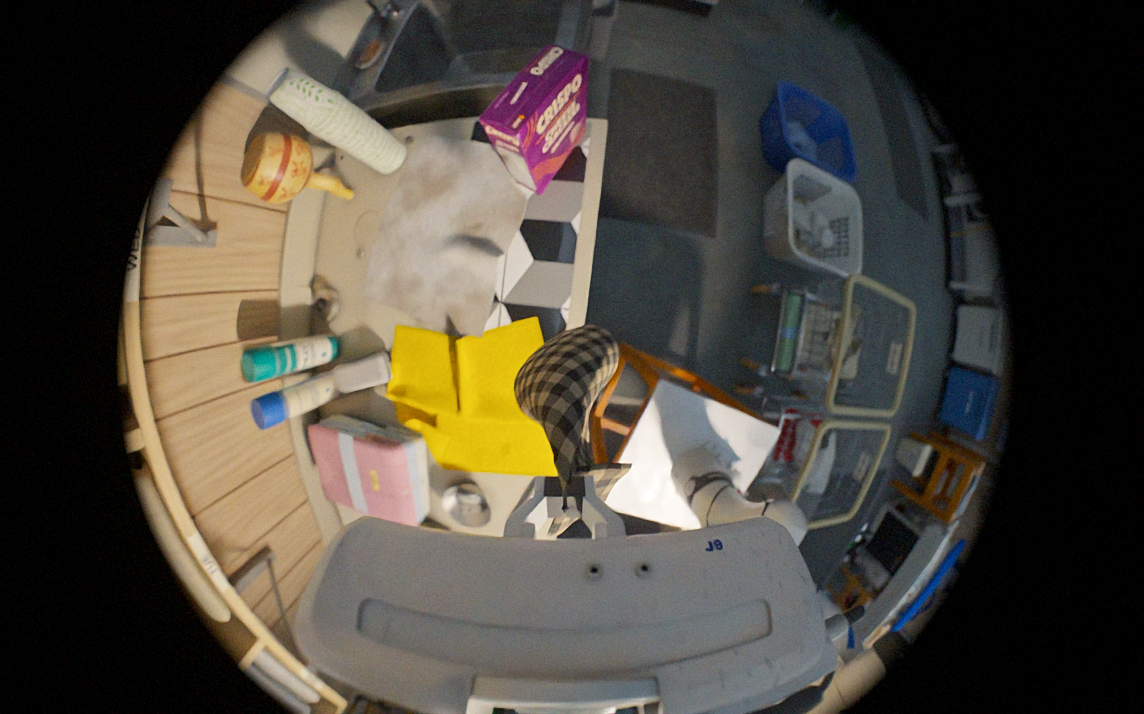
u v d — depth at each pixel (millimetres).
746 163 1178
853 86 890
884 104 855
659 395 681
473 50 621
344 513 596
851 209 939
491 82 414
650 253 1314
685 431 695
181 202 148
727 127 1141
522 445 566
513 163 372
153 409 148
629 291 1354
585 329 302
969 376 920
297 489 515
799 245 1146
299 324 508
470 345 534
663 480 723
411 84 532
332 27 240
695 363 1399
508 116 265
